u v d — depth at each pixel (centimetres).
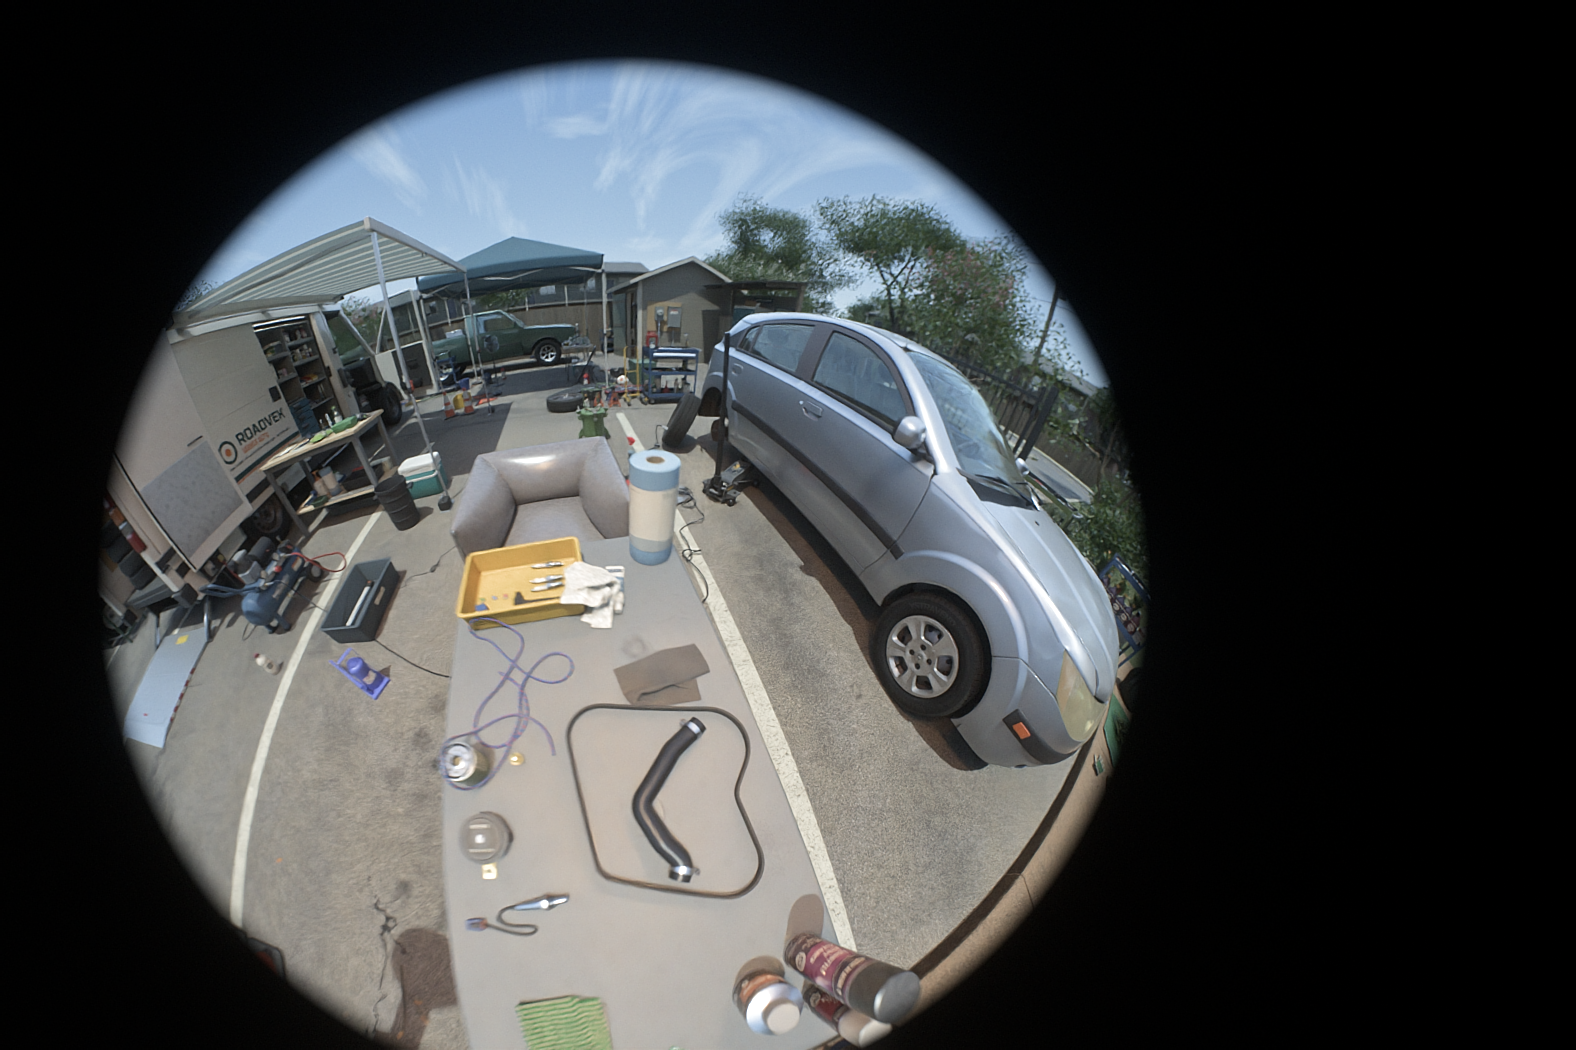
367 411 403.8
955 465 86.3
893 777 96.0
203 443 108.4
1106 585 84.9
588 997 22.4
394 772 103.6
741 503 239.7
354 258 133.3
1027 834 53.4
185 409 84.4
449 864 35.7
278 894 51.0
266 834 67.9
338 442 185.0
